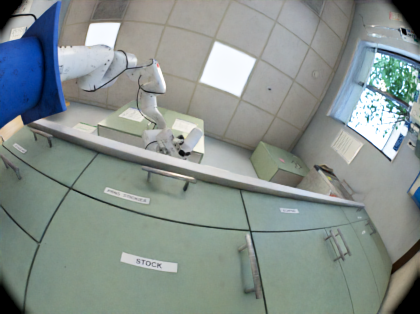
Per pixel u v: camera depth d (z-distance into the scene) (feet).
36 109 0.447
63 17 2.006
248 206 1.284
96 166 0.983
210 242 0.874
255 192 1.494
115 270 0.505
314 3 2.587
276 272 0.778
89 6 2.314
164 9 3.348
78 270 0.386
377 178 2.495
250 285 0.668
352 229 1.521
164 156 1.308
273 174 4.635
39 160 0.682
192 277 0.640
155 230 0.808
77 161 0.917
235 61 4.833
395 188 1.669
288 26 3.691
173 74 5.056
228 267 0.753
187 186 1.155
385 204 1.932
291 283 0.702
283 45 4.268
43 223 0.425
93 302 0.295
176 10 3.434
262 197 1.465
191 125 4.566
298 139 7.050
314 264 0.873
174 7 3.340
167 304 0.462
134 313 0.354
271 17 3.547
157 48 4.366
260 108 6.059
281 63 4.766
